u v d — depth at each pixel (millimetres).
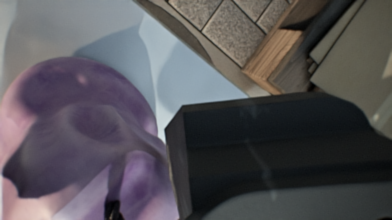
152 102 225
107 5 196
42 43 190
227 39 804
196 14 755
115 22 201
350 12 710
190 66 227
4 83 190
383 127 853
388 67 793
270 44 802
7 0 179
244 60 840
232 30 801
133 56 211
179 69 225
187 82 230
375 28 742
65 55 196
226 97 246
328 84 746
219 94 243
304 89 755
